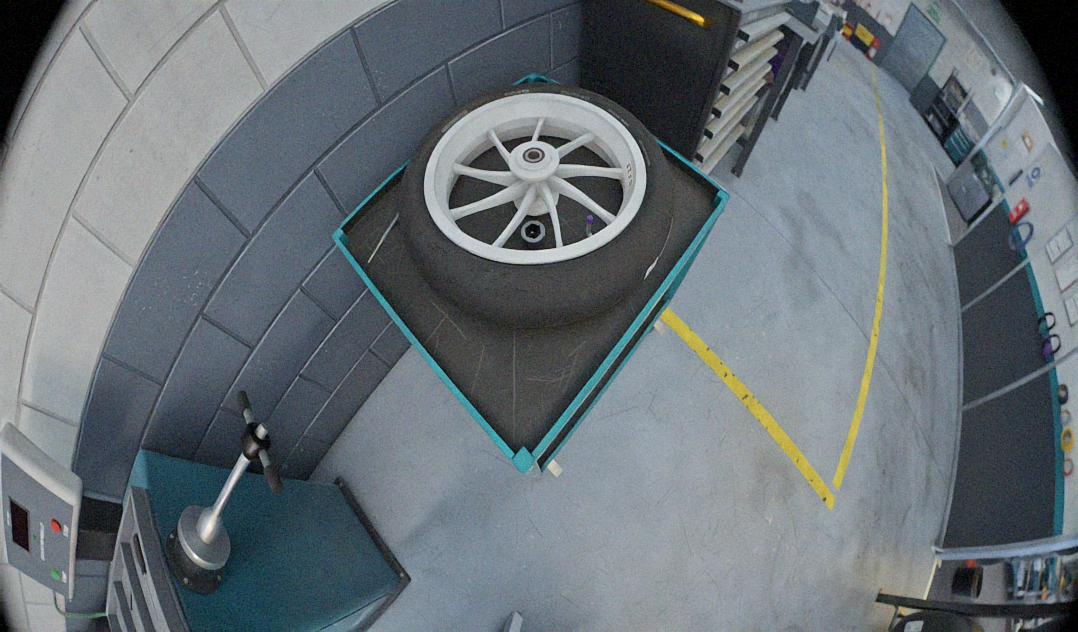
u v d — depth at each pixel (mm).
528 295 504
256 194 457
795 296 1289
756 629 925
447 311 625
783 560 990
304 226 609
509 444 555
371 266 666
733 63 545
